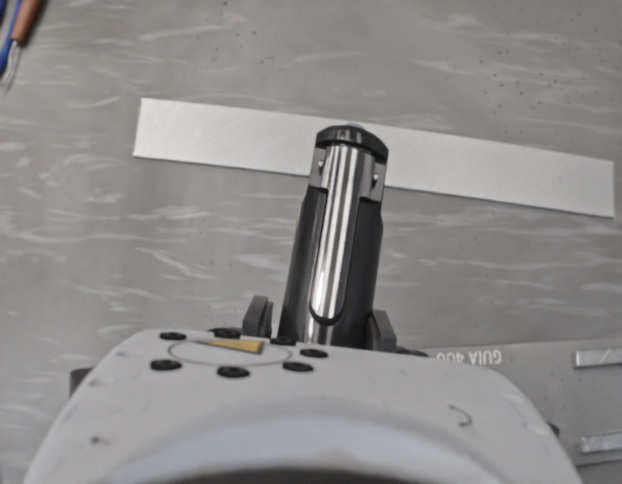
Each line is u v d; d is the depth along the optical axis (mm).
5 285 497
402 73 536
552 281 506
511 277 506
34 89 529
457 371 149
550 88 537
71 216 509
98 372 124
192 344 145
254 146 519
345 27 543
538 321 499
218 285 500
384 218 513
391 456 65
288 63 536
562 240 512
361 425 65
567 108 534
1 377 483
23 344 488
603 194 517
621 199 520
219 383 116
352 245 228
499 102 533
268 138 520
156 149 517
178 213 510
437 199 516
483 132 528
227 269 503
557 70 541
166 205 512
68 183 514
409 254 508
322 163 236
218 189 515
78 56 535
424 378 136
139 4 545
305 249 228
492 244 510
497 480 65
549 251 510
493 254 509
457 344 495
